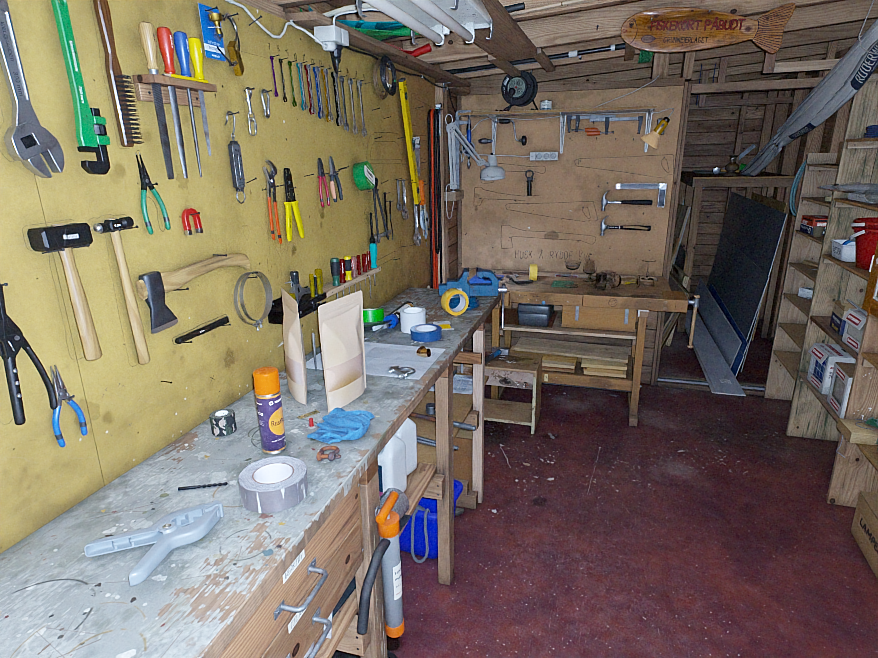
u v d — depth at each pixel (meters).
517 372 3.651
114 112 1.172
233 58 1.481
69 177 1.092
